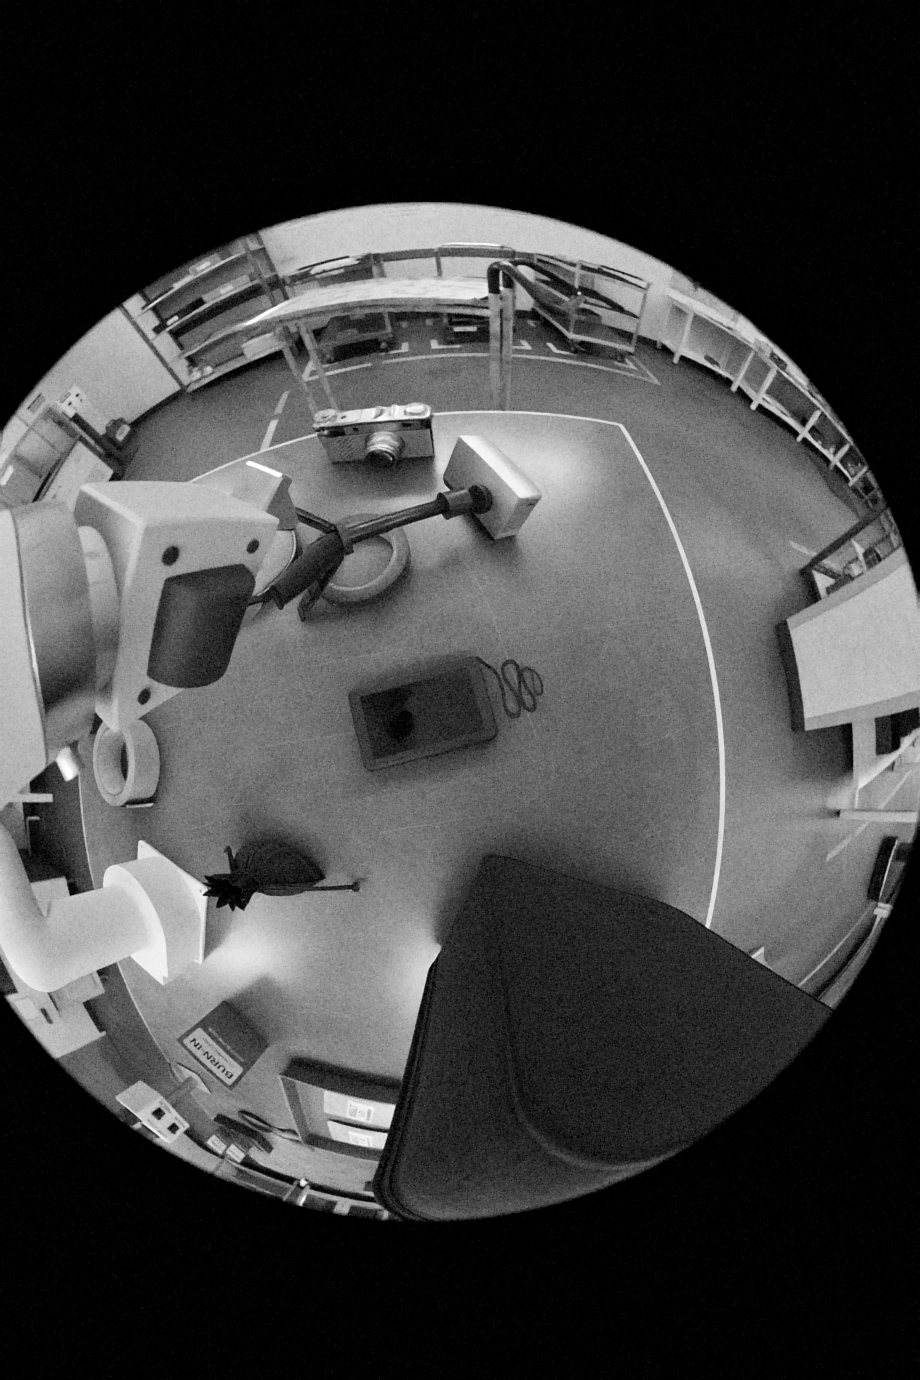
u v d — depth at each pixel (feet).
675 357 4.058
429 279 1.367
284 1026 0.964
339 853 1.037
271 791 1.085
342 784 1.063
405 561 1.070
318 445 1.269
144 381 4.585
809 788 3.053
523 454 1.151
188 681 0.345
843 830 2.689
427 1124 0.194
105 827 1.162
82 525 0.200
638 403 4.210
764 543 3.611
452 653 1.076
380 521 0.910
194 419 5.521
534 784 1.003
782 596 3.478
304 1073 0.862
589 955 0.403
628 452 1.111
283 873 0.911
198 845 1.092
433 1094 0.249
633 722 0.990
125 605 0.233
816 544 3.398
